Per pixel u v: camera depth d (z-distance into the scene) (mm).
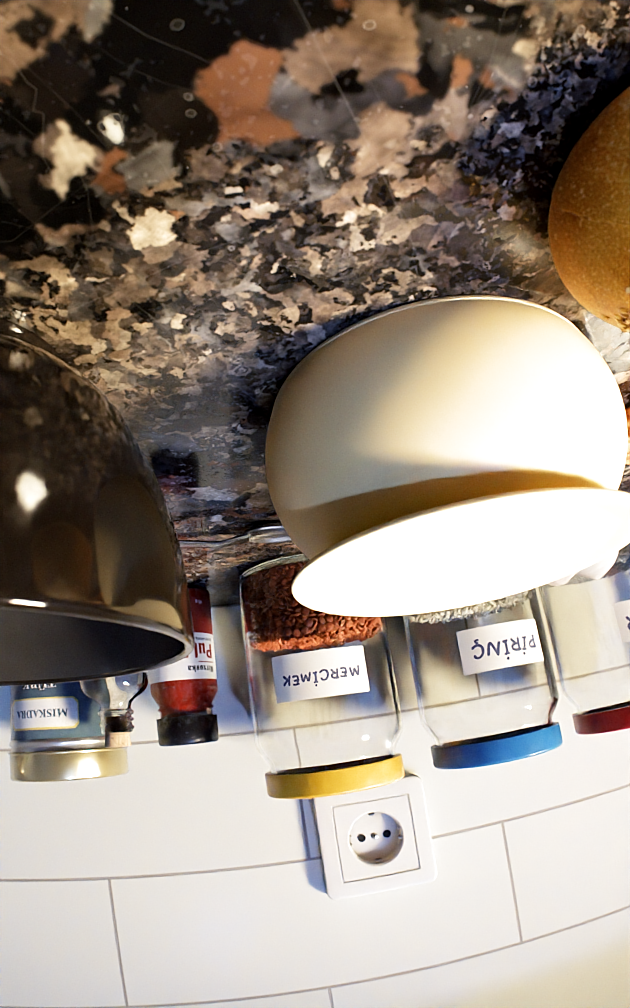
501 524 136
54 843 344
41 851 340
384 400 129
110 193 94
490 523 134
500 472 128
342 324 144
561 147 97
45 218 95
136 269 114
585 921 357
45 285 111
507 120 91
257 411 178
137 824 358
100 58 69
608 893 366
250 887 350
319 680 293
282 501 160
